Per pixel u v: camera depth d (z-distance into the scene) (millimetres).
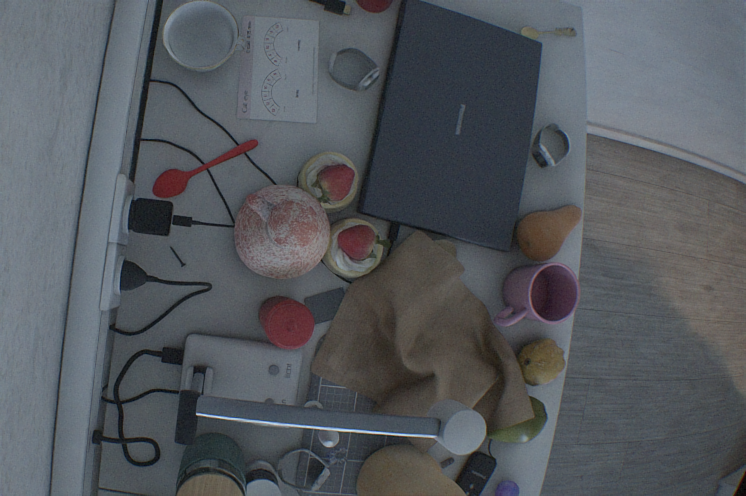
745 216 1596
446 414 547
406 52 844
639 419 1567
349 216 857
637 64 1084
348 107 864
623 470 1559
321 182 800
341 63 867
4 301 500
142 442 843
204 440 784
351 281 853
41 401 644
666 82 1117
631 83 1194
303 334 679
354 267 805
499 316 820
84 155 709
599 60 1129
